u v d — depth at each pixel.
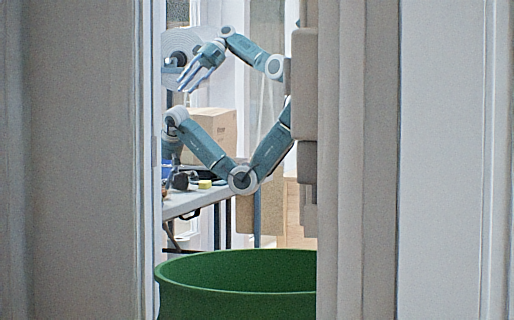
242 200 6.825
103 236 4.319
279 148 4.995
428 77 1.880
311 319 3.741
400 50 1.946
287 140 4.993
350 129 1.964
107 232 4.313
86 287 4.358
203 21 7.870
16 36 4.221
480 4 1.847
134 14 4.204
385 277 1.984
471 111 1.866
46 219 4.377
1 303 4.290
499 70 1.856
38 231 4.391
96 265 4.338
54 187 4.355
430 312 1.914
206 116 5.893
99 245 4.326
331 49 1.973
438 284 1.907
